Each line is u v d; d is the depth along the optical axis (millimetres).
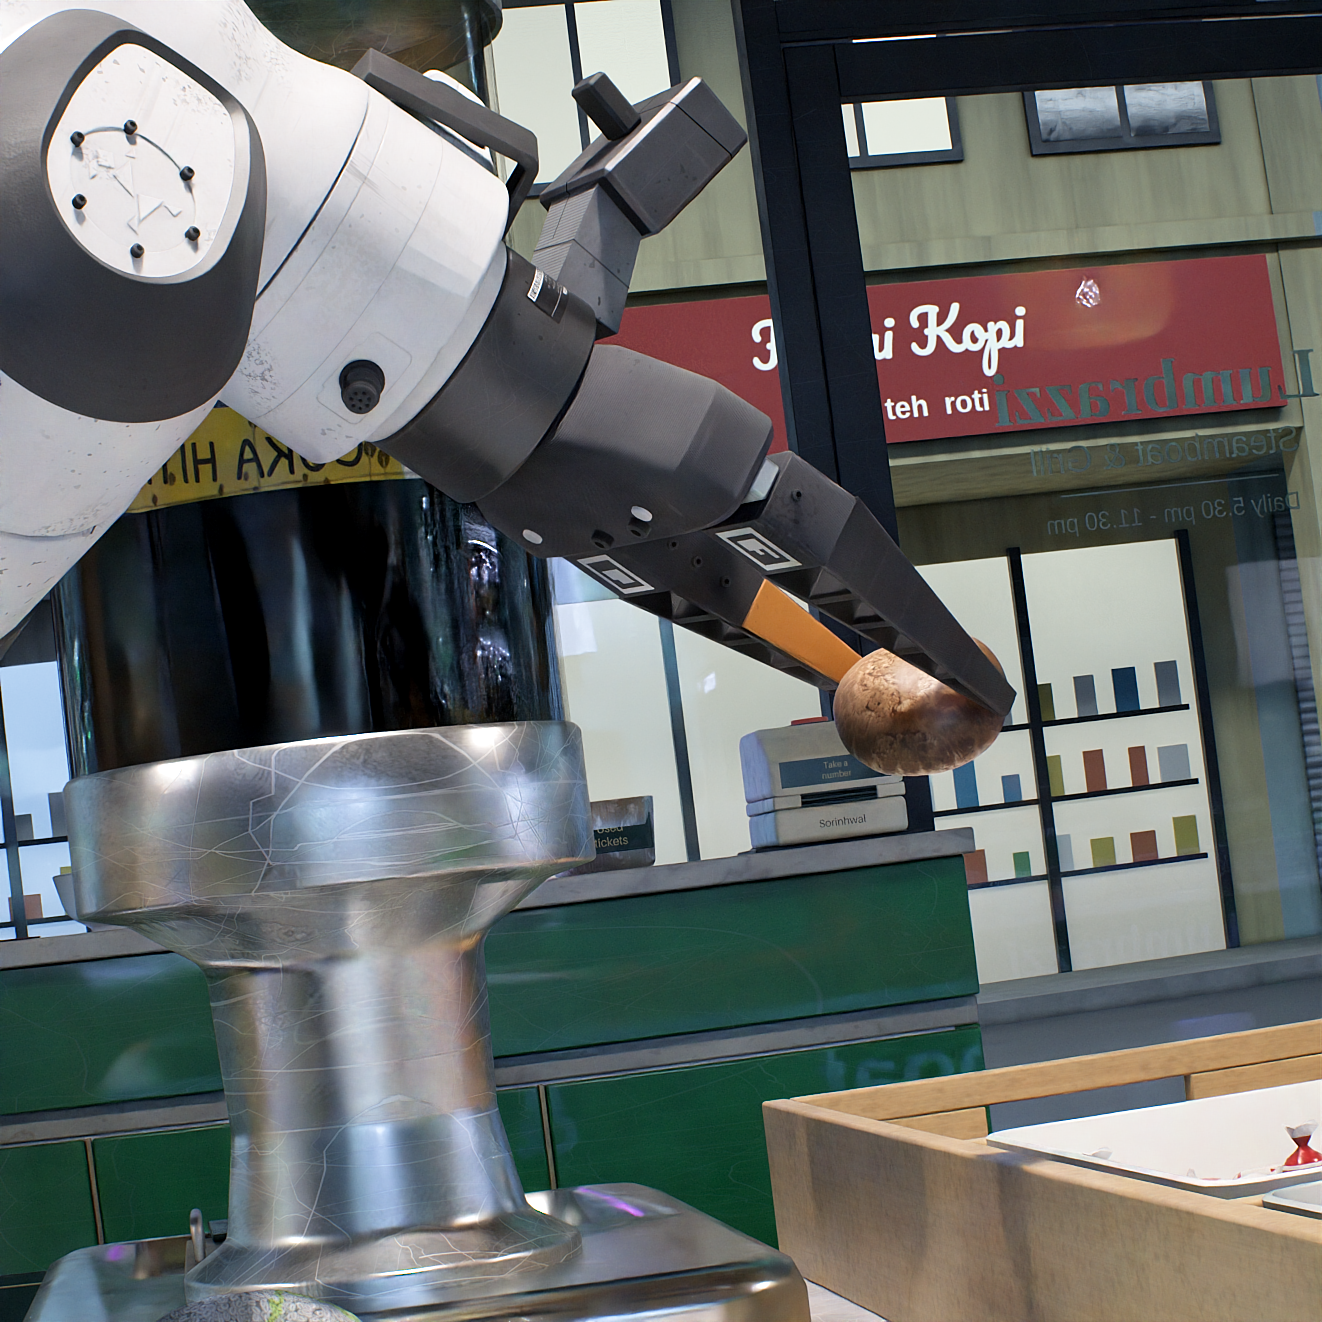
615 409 805
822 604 847
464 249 784
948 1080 1287
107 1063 2554
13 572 723
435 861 955
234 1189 1005
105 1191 2544
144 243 687
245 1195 997
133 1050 2558
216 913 966
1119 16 4530
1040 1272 872
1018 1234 892
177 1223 2551
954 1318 982
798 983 2645
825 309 4440
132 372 681
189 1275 1005
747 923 2643
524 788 980
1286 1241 664
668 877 2610
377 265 772
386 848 950
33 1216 2533
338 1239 973
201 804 952
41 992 2551
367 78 802
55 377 672
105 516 727
